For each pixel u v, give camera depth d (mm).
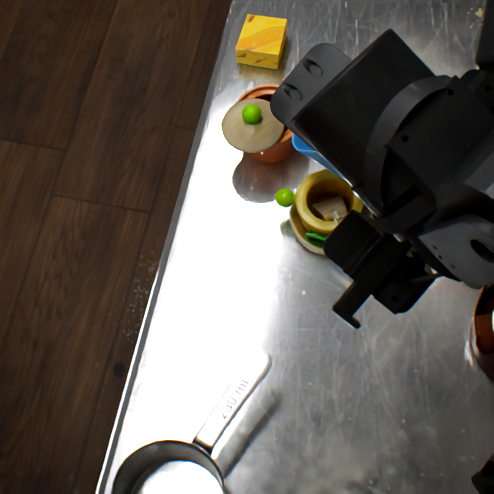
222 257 899
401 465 798
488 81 599
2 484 1703
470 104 476
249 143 889
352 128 481
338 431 817
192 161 947
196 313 876
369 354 845
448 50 977
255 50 967
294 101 572
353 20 1003
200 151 950
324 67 570
